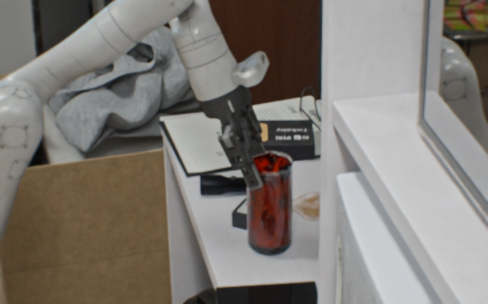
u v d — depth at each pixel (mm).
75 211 2440
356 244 973
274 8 2934
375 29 1052
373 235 975
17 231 2426
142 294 2577
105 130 2471
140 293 2575
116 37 1706
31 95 1761
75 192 2419
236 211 1921
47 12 3073
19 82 1778
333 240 1145
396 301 892
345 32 1047
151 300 2591
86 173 2405
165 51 2538
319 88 3891
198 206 1995
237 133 1755
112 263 2522
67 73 1762
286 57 3002
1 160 1757
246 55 2976
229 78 1733
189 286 2463
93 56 1720
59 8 3151
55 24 3136
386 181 944
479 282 817
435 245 860
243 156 1737
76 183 2410
